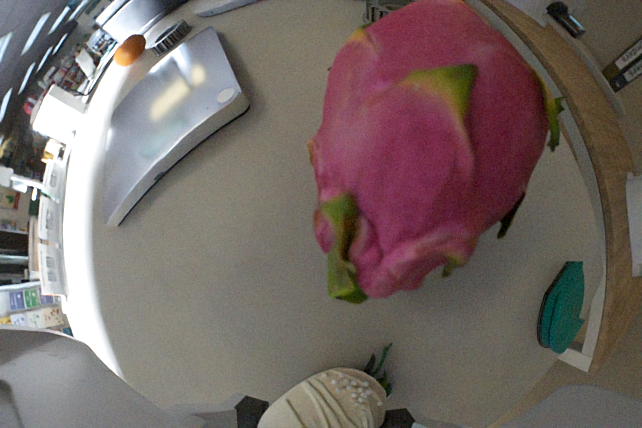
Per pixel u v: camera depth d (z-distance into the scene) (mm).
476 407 70
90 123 164
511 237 84
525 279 79
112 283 110
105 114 151
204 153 108
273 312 93
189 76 102
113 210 97
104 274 113
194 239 102
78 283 123
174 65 109
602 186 71
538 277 77
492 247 85
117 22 106
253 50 117
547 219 80
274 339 92
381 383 72
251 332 93
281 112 105
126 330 104
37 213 1130
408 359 84
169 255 104
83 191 136
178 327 98
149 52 157
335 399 55
